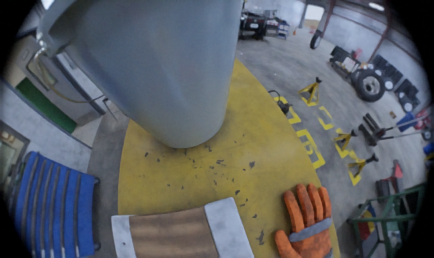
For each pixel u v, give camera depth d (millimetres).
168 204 186
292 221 136
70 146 908
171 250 112
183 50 72
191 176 216
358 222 418
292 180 193
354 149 1023
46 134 527
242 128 269
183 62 81
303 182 186
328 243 90
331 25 7418
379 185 588
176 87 99
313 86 1452
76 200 552
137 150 253
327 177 923
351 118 1347
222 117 226
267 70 2158
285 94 1700
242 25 3093
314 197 149
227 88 166
